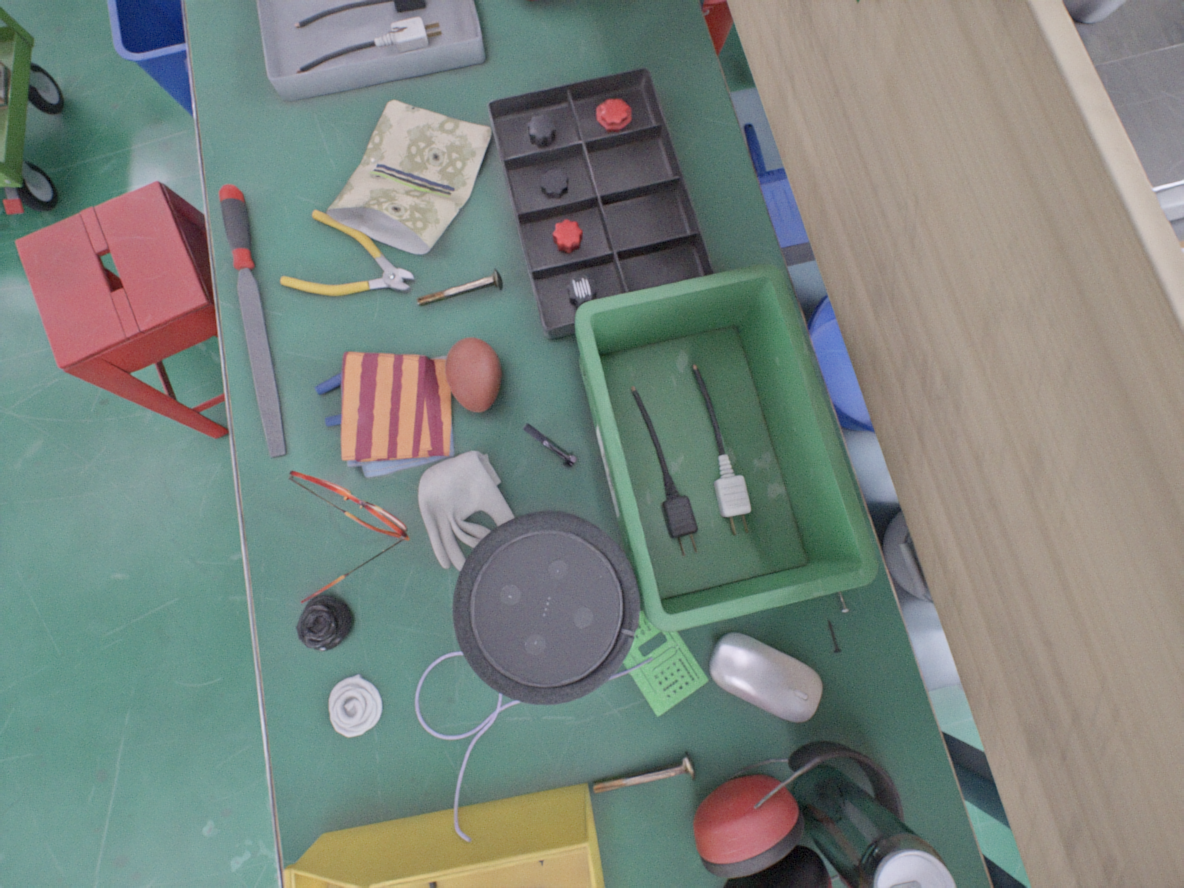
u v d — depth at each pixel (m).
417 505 0.589
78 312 0.988
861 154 0.502
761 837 0.454
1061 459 0.371
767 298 0.523
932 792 0.533
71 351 0.974
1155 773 0.355
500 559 0.391
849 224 0.543
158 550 1.351
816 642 0.560
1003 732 0.488
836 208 0.558
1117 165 0.303
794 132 0.602
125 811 1.240
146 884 1.211
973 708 0.522
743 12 0.652
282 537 0.583
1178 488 0.304
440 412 0.598
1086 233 0.322
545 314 0.626
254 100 0.687
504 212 0.655
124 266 1.005
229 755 1.261
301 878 0.478
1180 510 0.305
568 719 0.547
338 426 0.606
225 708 1.280
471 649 0.378
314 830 0.529
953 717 1.269
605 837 0.527
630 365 0.607
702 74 0.691
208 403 1.264
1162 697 0.339
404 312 0.631
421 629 0.564
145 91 1.605
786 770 0.537
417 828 0.502
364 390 0.578
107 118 1.588
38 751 1.264
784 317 0.500
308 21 0.697
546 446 0.582
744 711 0.548
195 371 1.439
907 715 0.546
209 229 0.657
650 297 0.504
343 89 0.684
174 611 1.323
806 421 0.500
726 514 0.557
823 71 0.529
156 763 1.258
